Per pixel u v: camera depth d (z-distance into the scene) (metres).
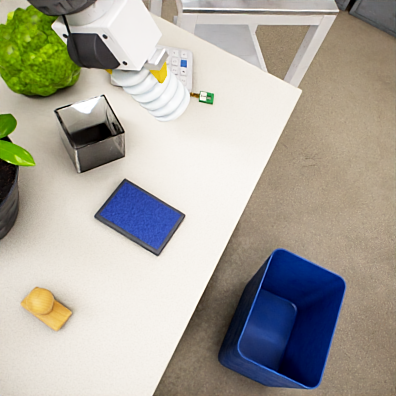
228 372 1.298
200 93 0.809
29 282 0.601
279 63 1.919
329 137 1.793
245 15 1.121
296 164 1.694
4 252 0.611
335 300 1.169
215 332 1.342
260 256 1.488
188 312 0.631
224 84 0.838
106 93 0.768
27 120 0.711
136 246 0.657
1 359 0.553
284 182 1.645
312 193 1.650
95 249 0.642
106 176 0.697
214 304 1.380
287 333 1.385
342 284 1.164
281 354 1.351
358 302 1.492
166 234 0.664
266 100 0.843
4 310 0.579
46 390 0.549
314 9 1.160
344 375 1.371
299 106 1.833
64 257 0.627
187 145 0.757
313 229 1.581
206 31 1.562
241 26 1.614
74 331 0.586
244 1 1.112
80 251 0.635
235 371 1.291
